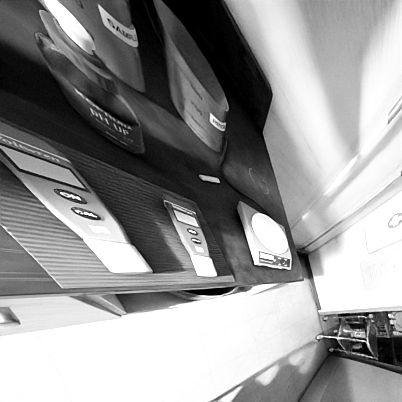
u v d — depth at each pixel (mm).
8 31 253
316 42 476
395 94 626
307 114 572
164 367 804
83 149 255
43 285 210
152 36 365
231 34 429
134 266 235
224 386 975
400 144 808
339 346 2593
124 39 282
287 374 1405
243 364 1074
